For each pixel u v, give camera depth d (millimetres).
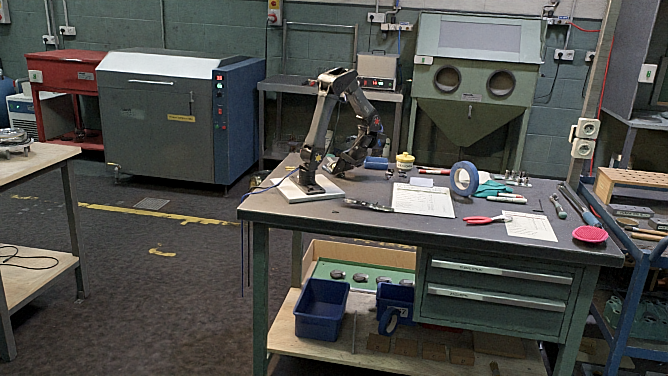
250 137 4319
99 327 2396
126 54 3924
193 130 3846
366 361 1972
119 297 2639
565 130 4460
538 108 4438
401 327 2193
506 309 1667
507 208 1802
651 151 4392
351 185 1938
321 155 1808
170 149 3934
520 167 4637
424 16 3955
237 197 4045
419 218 1672
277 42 4648
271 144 4992
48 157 2209
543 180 2130
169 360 2208
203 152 3892
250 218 1668
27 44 5097
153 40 4850
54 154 2253
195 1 4655
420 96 3979
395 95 4006
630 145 3640
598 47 1961
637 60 3615
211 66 3781
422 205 1770
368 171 2112
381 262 3039
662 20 3893
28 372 2092
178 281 2817
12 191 3903
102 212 3629
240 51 4737
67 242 3174
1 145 2133
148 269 2921
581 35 4188
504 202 1857
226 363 2210
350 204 1754
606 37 1931
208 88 3713
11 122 4852
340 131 4824
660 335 1735
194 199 3955
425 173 2121
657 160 4408
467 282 1659
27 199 3774
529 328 1675
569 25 4160
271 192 1821
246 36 4680
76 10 4886
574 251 1512
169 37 4813
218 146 3853
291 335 2098
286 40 4628
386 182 1994
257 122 4462
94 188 4056
